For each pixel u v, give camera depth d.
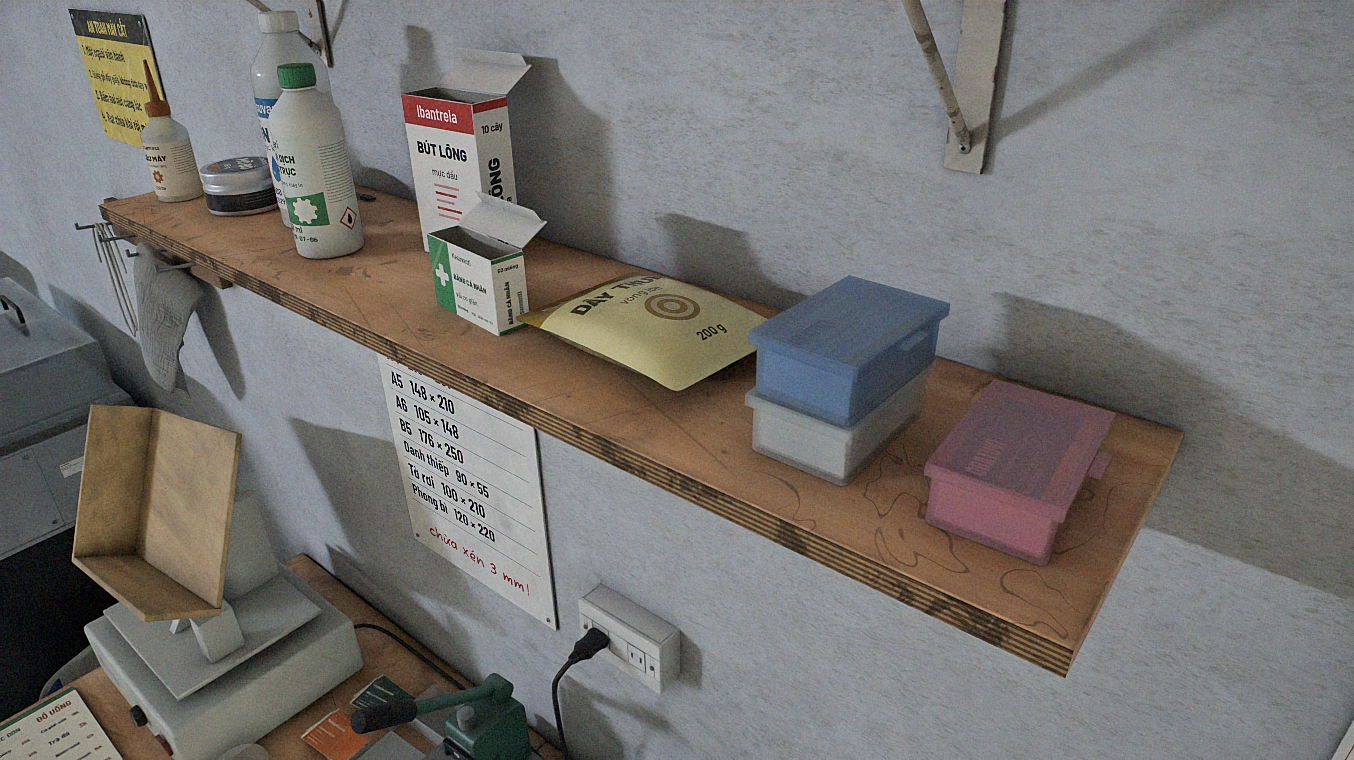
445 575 1.242
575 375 0.572
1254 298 0.456
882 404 0.475
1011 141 0.507
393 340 0.621
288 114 0.707
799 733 0.858
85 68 1.383
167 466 1.247
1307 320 0.444
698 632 0.900
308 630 1.268
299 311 0.700
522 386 0.559
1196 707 0.570
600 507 0.925
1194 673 0.562
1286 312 0.449
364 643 1.398
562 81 0.719
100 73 1.349
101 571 1.185
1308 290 0.438
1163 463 0.475
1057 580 0.393
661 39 0.639
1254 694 0.540
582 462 0.913
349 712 1.275
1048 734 0.660
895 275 0.592
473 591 1.203
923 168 0.549
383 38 0.851
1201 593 0.538
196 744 1.130
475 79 0.726
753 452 0.490
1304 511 0.480
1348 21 0.386
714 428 0.512
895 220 0.576
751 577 0.812
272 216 0.881
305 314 0.695
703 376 0.530
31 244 2.067
